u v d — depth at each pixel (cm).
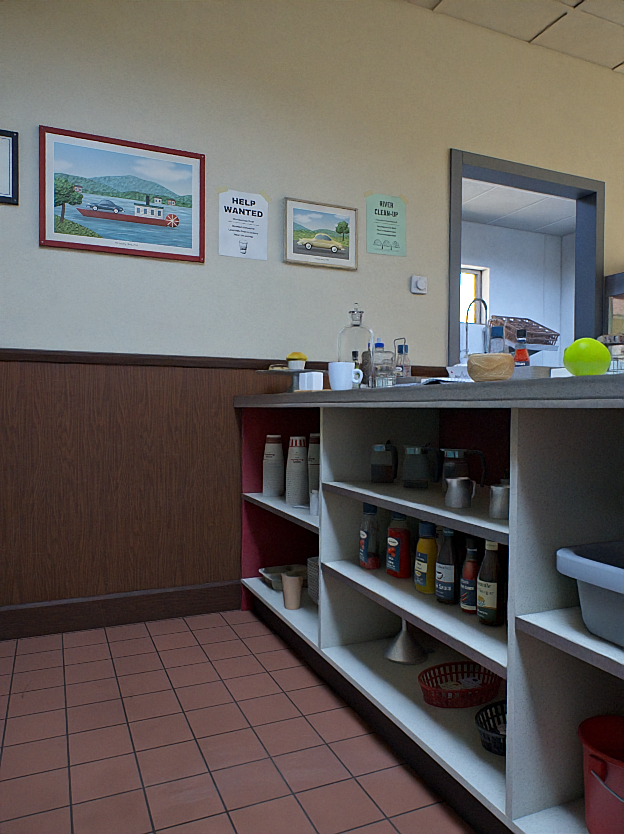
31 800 130.8
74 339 228.8
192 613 247.8
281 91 260.4
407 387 129.7
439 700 148.1
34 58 221.4
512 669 105.1
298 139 264.0
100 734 157.4
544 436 106.4
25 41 220.1
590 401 85.8
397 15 282.8
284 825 123.5
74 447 229.6
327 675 187.2
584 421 110.2
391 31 281.7
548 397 93.0
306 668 198.3
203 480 249.9
